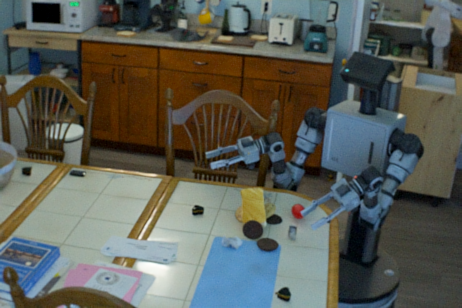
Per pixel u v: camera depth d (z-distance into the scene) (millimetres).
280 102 4239
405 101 3896
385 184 2449
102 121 4575
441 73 4316
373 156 2525
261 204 2252
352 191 2151
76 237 2113
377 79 2401
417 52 6305
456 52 5730
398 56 6439
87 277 1875
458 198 4260
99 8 4518
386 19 6300
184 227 2226
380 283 2812
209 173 2719
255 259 2050
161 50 4263
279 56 4095
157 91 4394
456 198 4259
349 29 4542
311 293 1890
